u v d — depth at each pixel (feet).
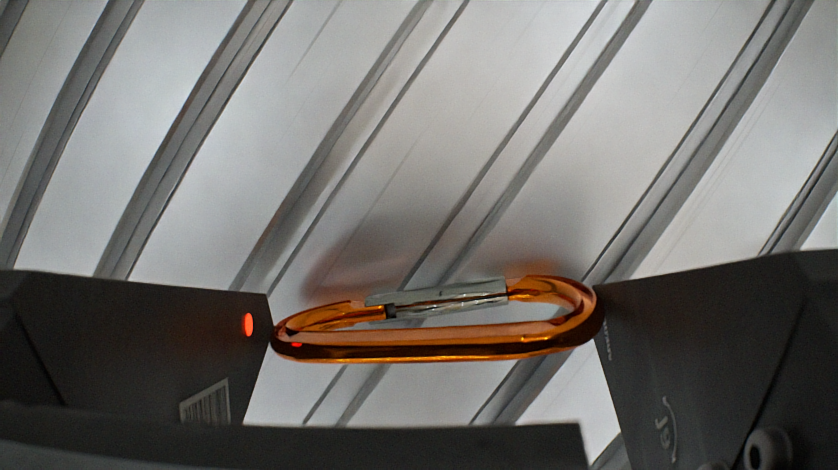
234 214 0.525
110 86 0.513
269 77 0.507
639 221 0.550
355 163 0.516
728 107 0.524
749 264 0.208
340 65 0.503
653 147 0.501
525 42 0.494
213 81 0.532
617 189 0.508
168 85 0.511
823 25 0.477
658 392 0.309
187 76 0.509
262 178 0.519
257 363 0.443
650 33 0.487
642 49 0.490
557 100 0.538
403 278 0.527
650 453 0.317
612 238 0.515
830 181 0.510
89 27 0.506
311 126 0.511
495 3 0.490
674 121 0.497
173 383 0.298
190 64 0.508
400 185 0.515
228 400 0.374
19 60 0.513
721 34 0.484
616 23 0.525
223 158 0.518
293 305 0.535
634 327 0.356
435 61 0.499
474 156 0.509
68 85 0.519
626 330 0.373
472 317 0.529
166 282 0.537
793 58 0.483
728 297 0.226
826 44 0.479
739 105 0.502
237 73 0.546
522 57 0.495
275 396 0.549
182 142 0.558
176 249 0.532
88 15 0.504
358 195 0.518
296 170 0.517
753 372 0.202
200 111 0.553
